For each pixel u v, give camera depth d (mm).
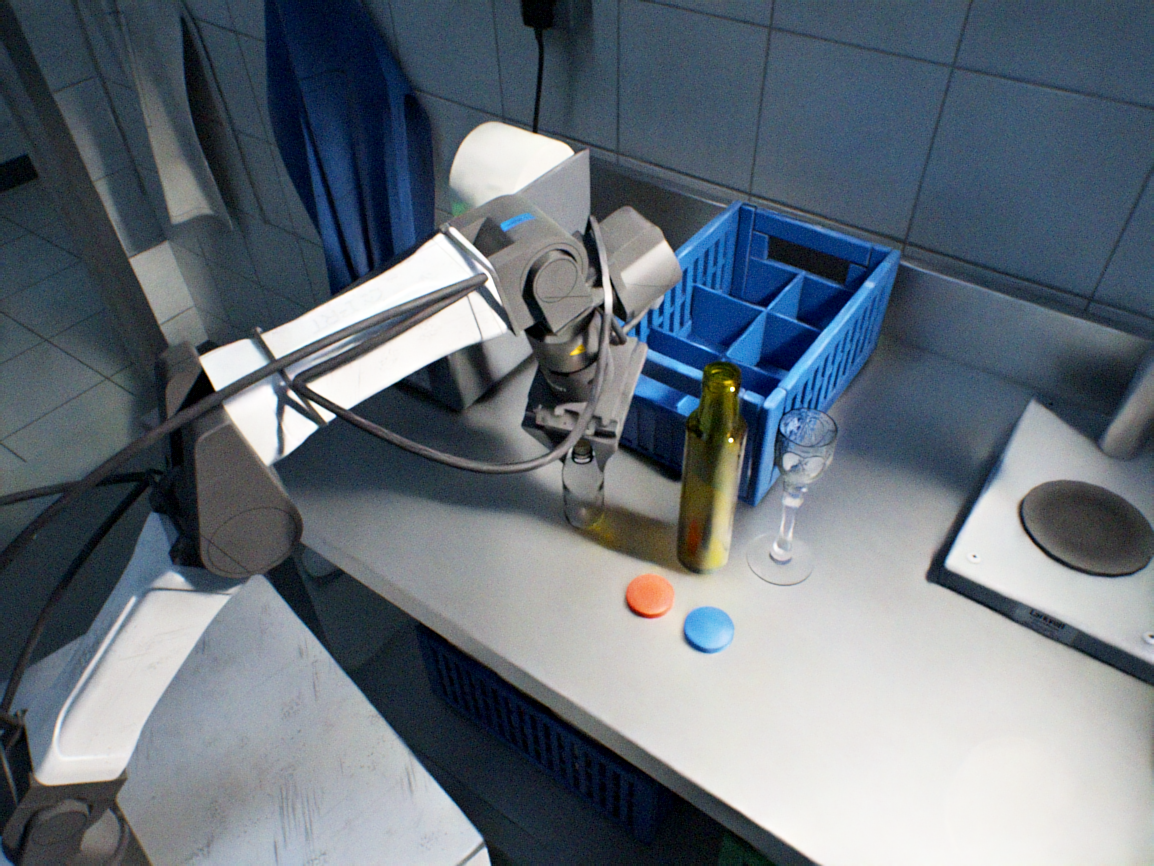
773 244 1061
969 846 621
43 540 1995
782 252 1060
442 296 511
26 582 1912
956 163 916
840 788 651
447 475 888
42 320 2600
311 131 1410
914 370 995
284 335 530
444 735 1374
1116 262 881
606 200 1179
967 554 768
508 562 807
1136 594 736
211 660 828
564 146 948
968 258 969
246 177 1744
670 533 828
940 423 931
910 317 1009
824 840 625
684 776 661
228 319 2228
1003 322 945
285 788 738
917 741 677
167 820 721
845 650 735
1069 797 645
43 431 2255
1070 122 832
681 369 787
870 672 720
